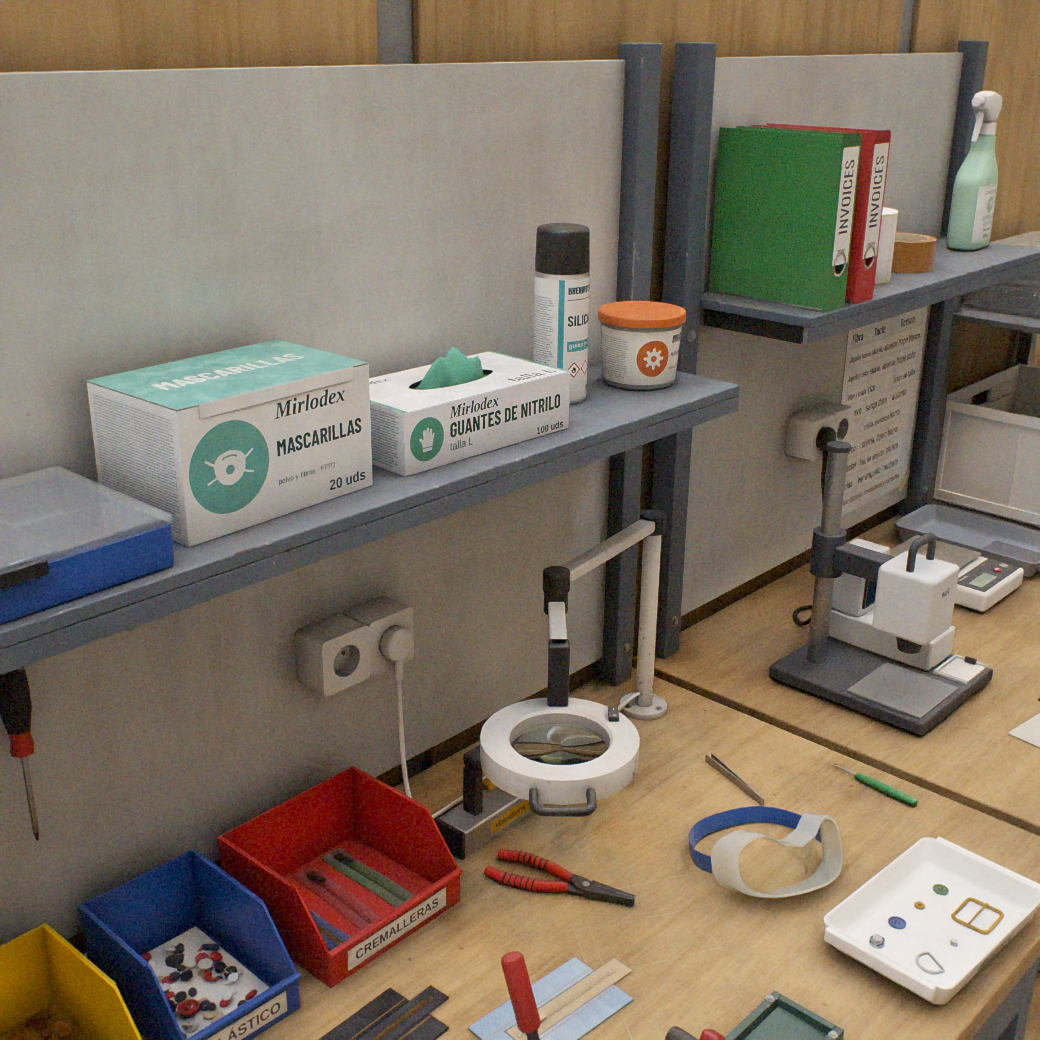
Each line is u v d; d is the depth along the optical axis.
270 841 1.440
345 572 1.470
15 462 1.136
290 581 1.412
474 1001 1.293
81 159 1.109
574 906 1.433
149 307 1.195
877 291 1.875
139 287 1.182
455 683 1.668
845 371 2.236
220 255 1.238
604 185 1.632
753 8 1.829
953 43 2.297
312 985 1.312
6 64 1.077
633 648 2.030
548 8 1.528
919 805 1.626
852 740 1.772
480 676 1.703
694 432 1.934
